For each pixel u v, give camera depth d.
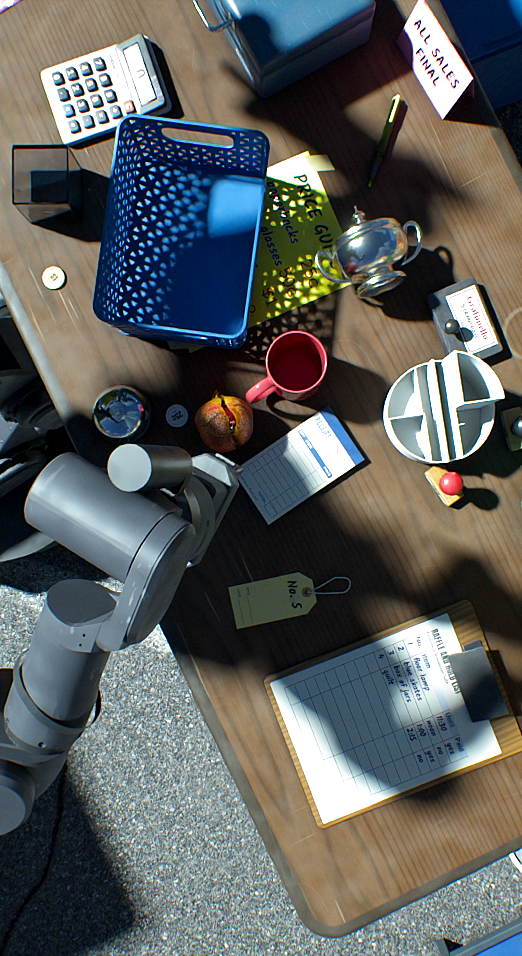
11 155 1.115
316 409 1.108
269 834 1.100
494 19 1.541
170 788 1.838
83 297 1.112
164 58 1.116
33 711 0.631
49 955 1.833
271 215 1.112
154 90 1.093
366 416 1.108
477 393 1.091
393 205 1.112
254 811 1.101
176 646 1.104
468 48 1.540
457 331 1.067
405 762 1.097
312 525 1.106
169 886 1.834
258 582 1.105
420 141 1.114
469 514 1.106
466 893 1.832
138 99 1.100
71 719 0.643
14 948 1.833
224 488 0.749
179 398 1.109
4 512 1.677
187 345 1.110
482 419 1.086
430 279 1.111
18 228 1.114
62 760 0.678
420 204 1.112
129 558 0.558
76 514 0.566
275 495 1.096
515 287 1.110
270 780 1.101
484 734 1.097
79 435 1.109
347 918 1.098
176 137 1.115
